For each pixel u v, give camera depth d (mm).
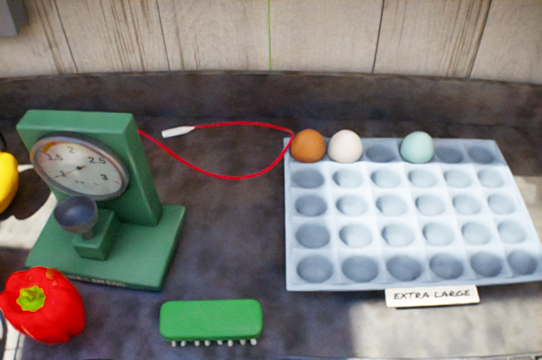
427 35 598
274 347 459
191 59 658
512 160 642
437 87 650
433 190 569
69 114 444
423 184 610
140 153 472
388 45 618
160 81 673
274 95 684
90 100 708
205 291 509
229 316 447
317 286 478
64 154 453
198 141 686
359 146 598
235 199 604
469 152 634
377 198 569
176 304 457
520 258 510
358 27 599
